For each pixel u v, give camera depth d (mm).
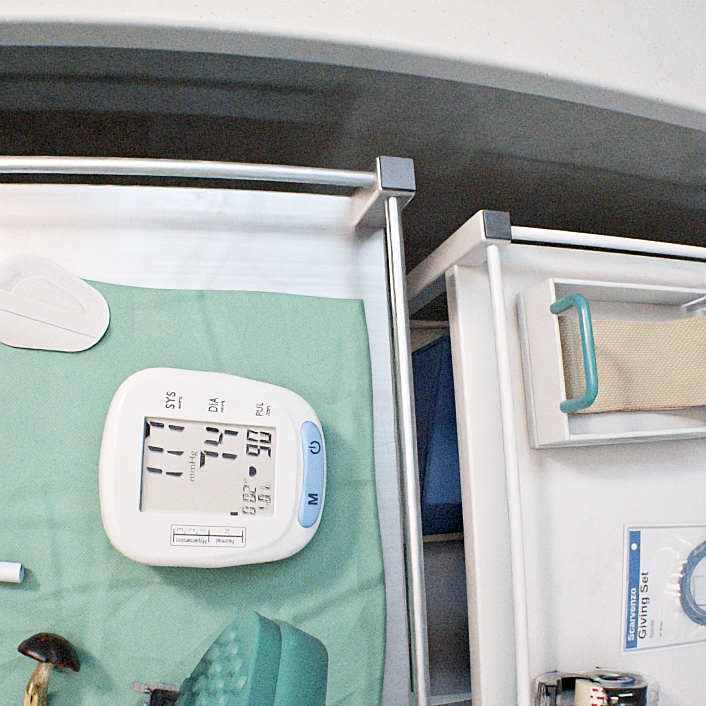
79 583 360
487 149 562
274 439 373
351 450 421
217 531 347
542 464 526
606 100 430
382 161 401
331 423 420
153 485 340
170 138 513
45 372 377
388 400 435
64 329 381
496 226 486
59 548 361
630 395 533
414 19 378
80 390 381
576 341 527
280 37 356
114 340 392
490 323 535
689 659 534
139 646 363
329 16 362
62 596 356
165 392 348
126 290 399
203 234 421
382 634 404
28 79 410
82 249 397
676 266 606
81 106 452
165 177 579
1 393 367
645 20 440
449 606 744
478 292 538
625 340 542
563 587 512
